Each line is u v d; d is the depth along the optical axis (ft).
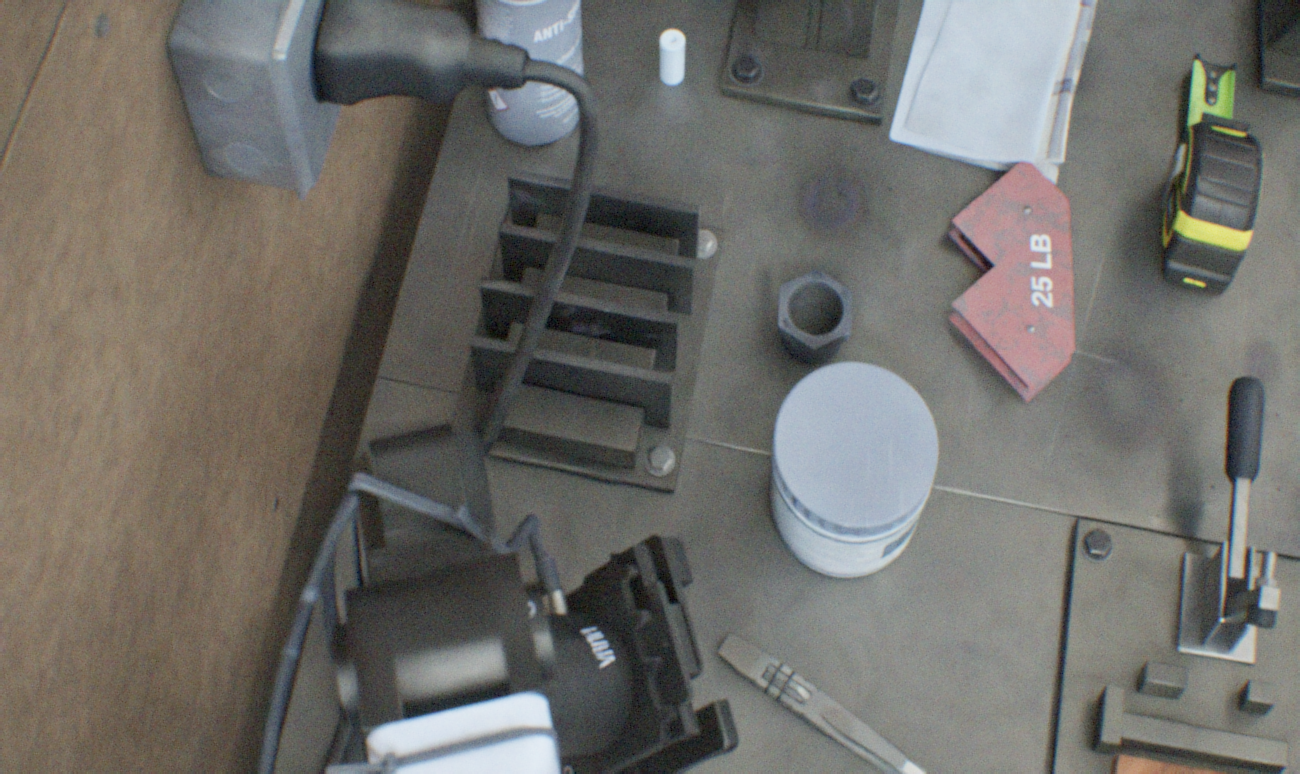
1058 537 3.446
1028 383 3.531
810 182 3.799
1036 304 3.609
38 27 2.100
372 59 2.642
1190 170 3.525
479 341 3.414
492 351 3.414
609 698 2.516
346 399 3.896
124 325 2.551
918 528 3.453
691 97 3.893
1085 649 3.317
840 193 3.784
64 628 2.482
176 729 3.051
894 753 3.220
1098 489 3.491
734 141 3.843
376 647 2.080
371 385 4.100
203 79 2.572
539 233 3.520
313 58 2.643
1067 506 3.474
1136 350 3.628
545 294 3.007
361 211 3.771
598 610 2.608
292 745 3.253
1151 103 3.904
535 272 3.589
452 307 3.660
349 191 3.652
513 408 3.457
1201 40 3.986
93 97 2.305
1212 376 3.603
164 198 2.630
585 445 3.439
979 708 3.294
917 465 3.247
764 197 3.781
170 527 2.882
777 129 3.858
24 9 2.052
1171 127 3.876
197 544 3.032
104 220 2.414
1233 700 3.270
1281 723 3.249
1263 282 3.703
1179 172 3.557
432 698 2.082
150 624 2.848
